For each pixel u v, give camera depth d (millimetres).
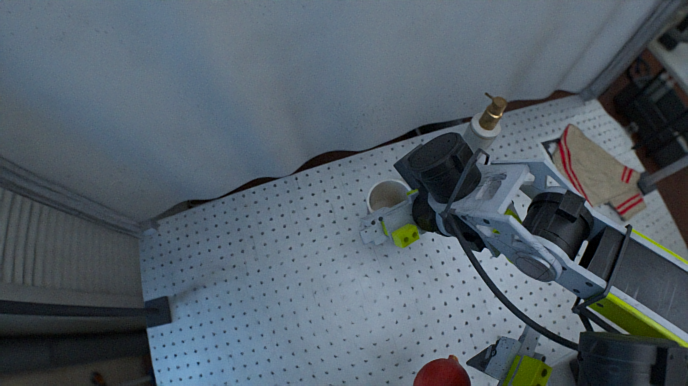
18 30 163
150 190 513
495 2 335
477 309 481
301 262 534
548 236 195
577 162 567
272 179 1411
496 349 245
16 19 154
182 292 523
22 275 414
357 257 532
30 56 190
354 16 307
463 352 464
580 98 647
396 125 575
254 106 389
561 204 196
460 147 234
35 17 165
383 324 484
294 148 544
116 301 673
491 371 231
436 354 458
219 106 371
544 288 483
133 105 311
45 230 505
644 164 1317
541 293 481
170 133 384
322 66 383
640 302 154
